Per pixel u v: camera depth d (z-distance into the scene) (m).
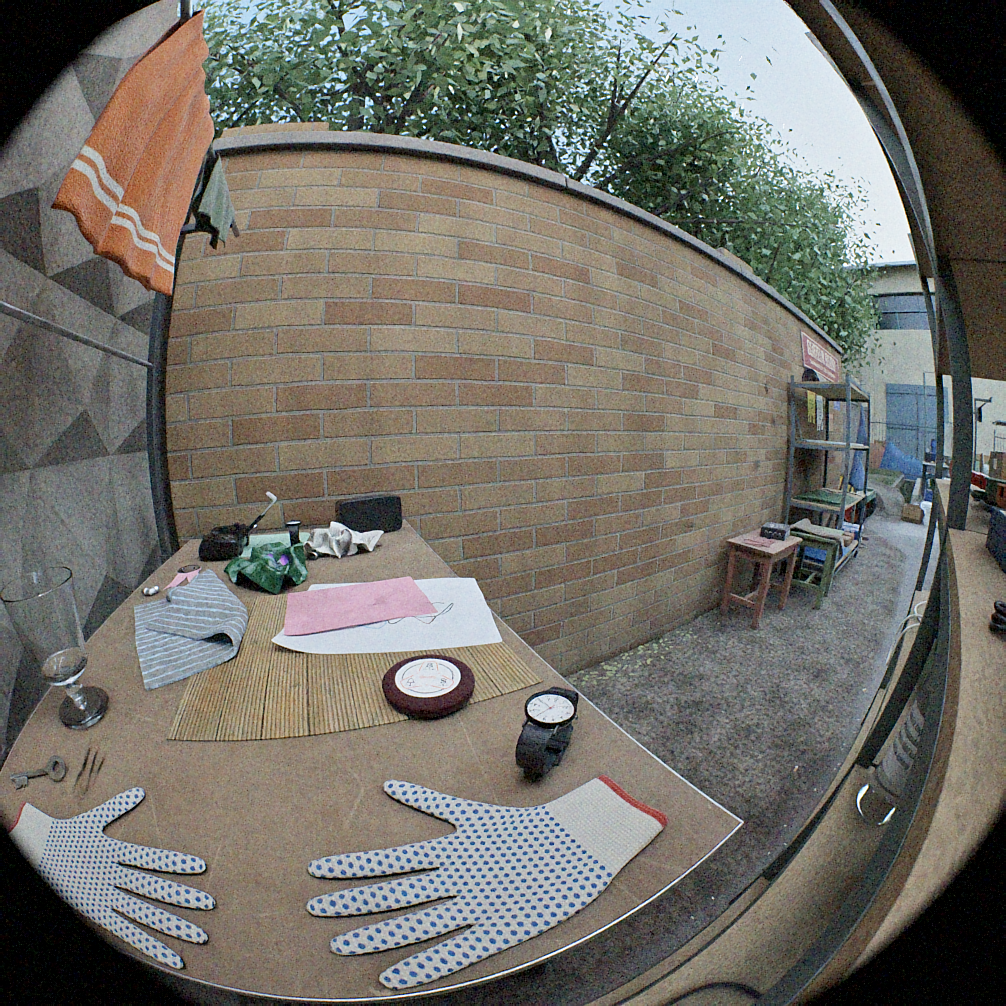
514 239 1.087
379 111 1.589
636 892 0.114
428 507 1.093
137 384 0.581
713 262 1.557
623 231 1.276
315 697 0.299
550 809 0.187
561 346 1.215
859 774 0.234
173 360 0.715
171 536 0.809
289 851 0.132
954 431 0.188
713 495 1.708
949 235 0.101
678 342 1.470
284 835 0.143
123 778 0.120
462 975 0.065
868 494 2.877
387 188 0.885
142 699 0.220
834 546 1.616
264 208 0.741
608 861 0.137
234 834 0.128
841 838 0.155
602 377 1.305
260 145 0.652
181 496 0.776
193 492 0.792
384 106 1.754
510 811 0.188
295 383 0.885
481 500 1.163
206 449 0.797
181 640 0.339
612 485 1.387
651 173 3.708
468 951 0.080
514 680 0.346
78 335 0.272
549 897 0.117
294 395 0.888
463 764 0.237
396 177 0.888
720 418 1.666
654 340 1.403
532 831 0.170
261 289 0.796
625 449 1.394
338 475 0.970
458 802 0.195
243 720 0.244
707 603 1.837
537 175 1.052
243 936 0.051
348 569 0.651
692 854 0.131
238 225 0.719
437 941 0.088
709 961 0.084
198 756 0.185
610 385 1.325
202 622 0.385
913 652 0.226
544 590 1.315
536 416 1.208
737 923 0.120
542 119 3.187
